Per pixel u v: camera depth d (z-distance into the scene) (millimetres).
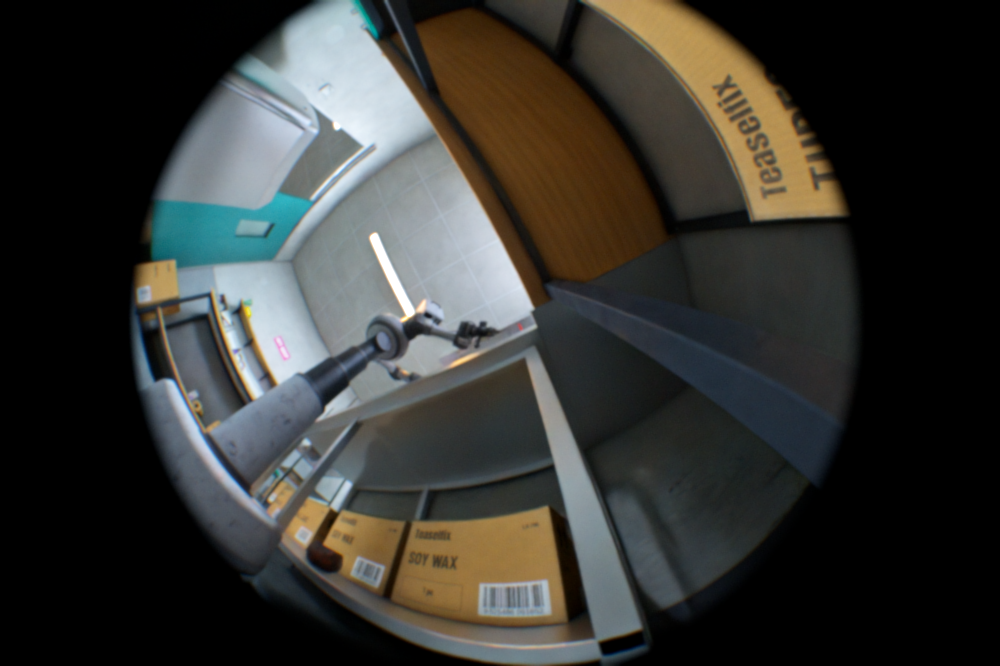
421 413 694
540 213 523
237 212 648
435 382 657
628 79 232
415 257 2216
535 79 375
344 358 565
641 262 553
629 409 696
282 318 1802
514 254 553
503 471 782
